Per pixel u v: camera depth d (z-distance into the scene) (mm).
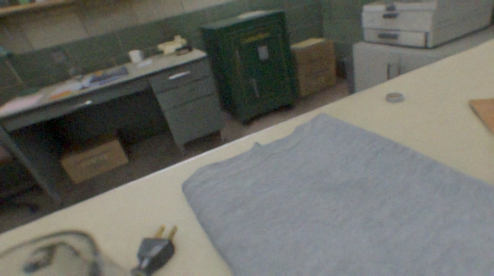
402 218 198
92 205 320
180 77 2013
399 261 175
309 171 272
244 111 2443
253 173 291
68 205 2048
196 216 262
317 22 3062
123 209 301
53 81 2323
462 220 188
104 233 273
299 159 292
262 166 297
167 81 1988
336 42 2981
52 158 2194
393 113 356
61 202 2059
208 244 233
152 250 220
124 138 2719
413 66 1558
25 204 2036
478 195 196
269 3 2777
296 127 364
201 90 2110
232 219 235
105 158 2341
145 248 224
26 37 2154
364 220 206
